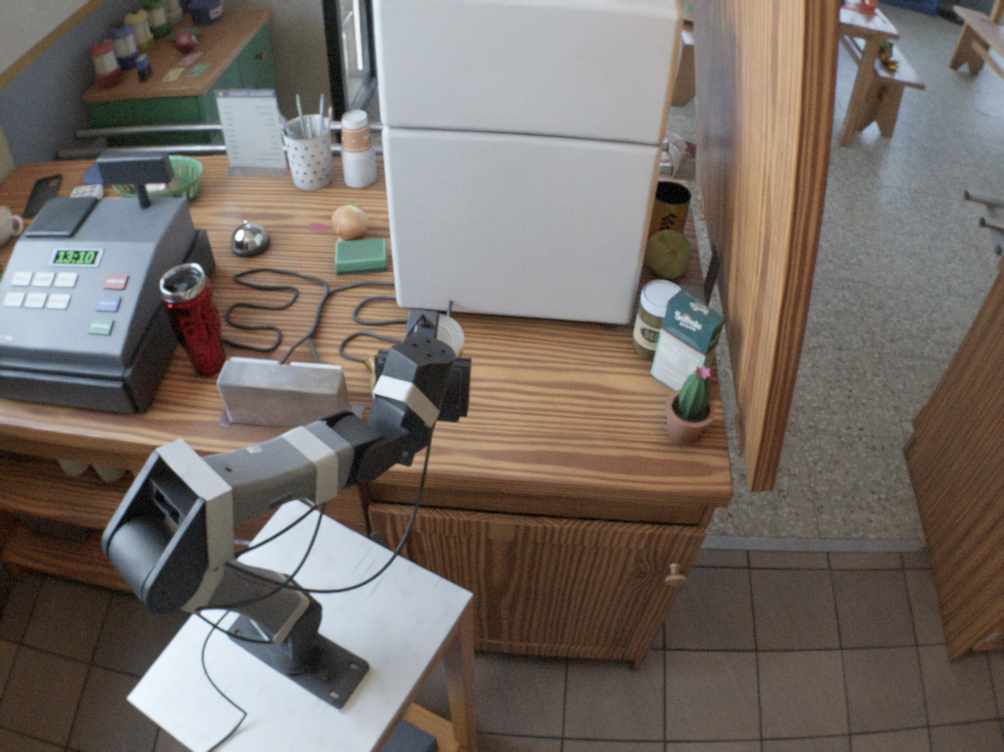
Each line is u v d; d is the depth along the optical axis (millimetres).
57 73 1924
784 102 733
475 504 1310
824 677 1831
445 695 1807
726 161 1213
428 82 1035
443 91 1044
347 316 1403
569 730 1752
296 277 1474
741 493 2234
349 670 914
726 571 2057
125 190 1642
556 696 1813
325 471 728
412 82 1036
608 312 1337
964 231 3242
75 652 1793
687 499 1182
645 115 1047
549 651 1734
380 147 1949
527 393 1291
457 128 1091
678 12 930
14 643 1783
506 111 1062
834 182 3424
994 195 3511
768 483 1137
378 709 890
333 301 1430
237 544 1387
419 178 1159
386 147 1123
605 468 1193
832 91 661
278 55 2855
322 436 755
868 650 1877
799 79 658
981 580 1743
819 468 2299
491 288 1317
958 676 1800
